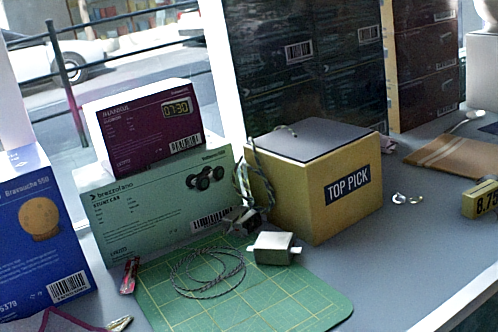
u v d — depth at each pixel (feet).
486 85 3.382
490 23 3.276
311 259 2.042
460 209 2.197
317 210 2.059
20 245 1.827
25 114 2.423
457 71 3.492
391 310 1.634
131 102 2.134
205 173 2.357
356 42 2.897
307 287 1.842
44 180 1.821
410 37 3.109
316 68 2.773
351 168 2.128
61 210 1.894
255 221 2.348
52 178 1.838
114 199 2.155
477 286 1.650
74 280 2.005
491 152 2.717
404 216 2.239
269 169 2.202
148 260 2.264
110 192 2.134
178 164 2.268
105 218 2.159
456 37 3.377
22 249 1.835
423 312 1.588
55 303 1.977
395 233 2.112
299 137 2.272
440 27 3.249
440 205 2.271
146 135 2.223
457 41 3.396
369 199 2.270
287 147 2.166
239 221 2.277
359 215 2.254
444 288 1.684
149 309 1.870
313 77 2.779
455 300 1.607
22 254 1.840
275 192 2.234
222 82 2.652
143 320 1.822
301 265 1.995
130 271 2.153
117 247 2.233
